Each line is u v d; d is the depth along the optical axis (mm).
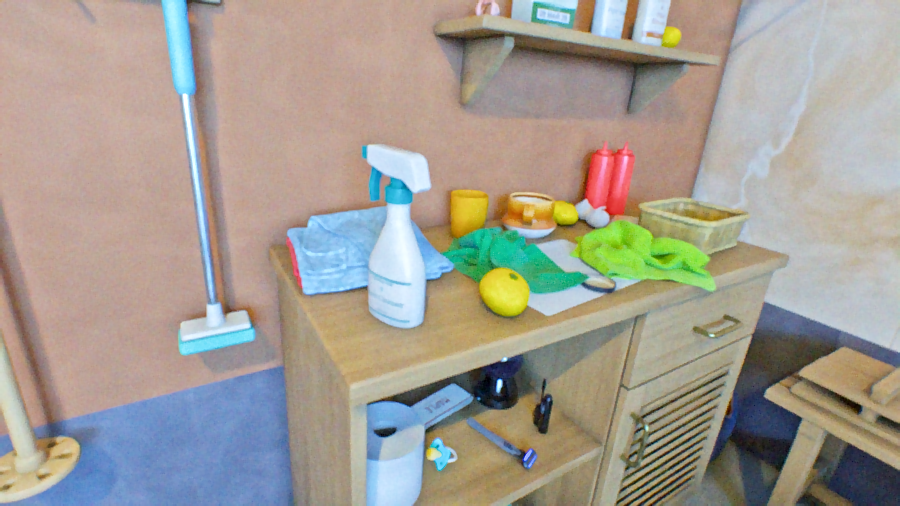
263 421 891
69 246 632
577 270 754
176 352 758
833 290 1169
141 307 707
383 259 523
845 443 1140
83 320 671
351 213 753
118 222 654
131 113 620
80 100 588
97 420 727
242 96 685
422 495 701
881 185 1064
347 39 739
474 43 820
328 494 640
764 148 1266
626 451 837
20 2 530
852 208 1115
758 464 1354
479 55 811
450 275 701
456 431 839
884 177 1057
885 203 1061
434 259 667
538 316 588
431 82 843
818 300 1200
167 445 803
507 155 998
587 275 717
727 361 959
